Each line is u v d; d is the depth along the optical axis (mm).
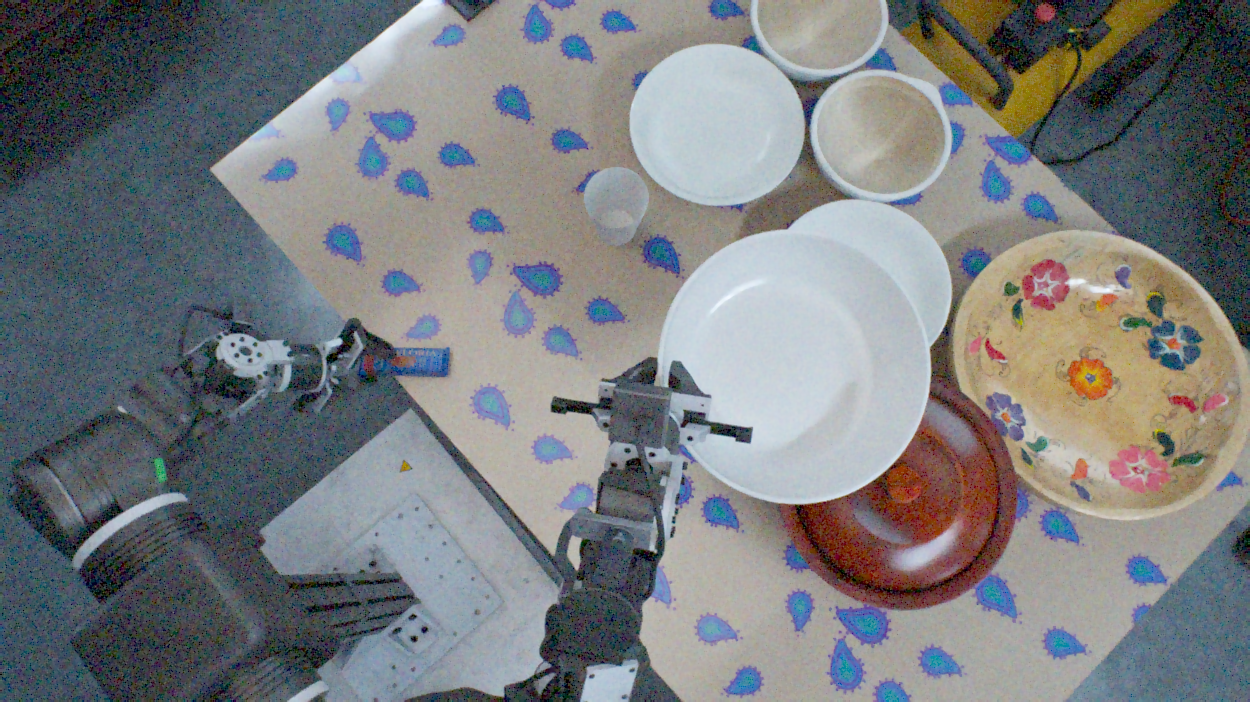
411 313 1251
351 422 1995
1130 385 1216
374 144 1304
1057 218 1284
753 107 1297
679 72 1283
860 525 1072
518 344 1242
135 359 2023
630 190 1224
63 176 2115
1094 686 1883
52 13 2049
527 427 1218
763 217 1283
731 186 1269
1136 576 1179
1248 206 2111
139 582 716
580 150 1304
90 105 2154
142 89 2163
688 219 1282
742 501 1198
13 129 2140
